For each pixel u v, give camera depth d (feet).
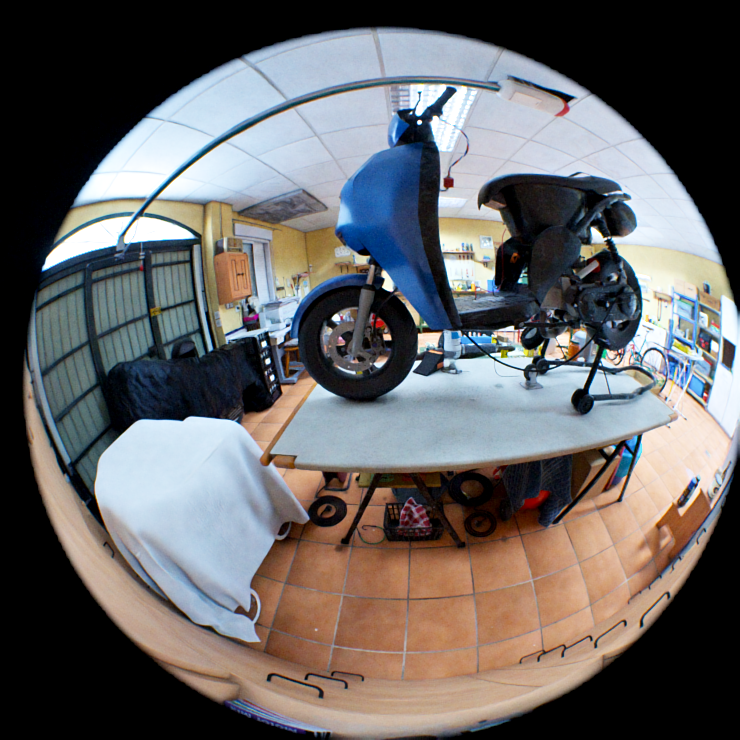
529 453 1.966
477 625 1.943
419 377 3.767
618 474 3.154
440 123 3.528
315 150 4.520
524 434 2.226
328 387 3.090
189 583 1.408
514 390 3.099
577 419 2.263
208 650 0.416
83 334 2.063
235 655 0.630
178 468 2.169
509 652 1.289
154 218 3.461
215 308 7.486
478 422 2.538
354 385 3.103
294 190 7.474
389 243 1.944
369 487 2.909
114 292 2.972
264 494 3.393
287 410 8.323
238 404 6.941
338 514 4.267
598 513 2.992
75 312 1.590
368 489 2.930
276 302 10.284
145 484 1.627
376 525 4.022
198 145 1.995
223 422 3.055
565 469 2.904
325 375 3.059
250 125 1.781
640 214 3.614
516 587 2.368
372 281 2.395
